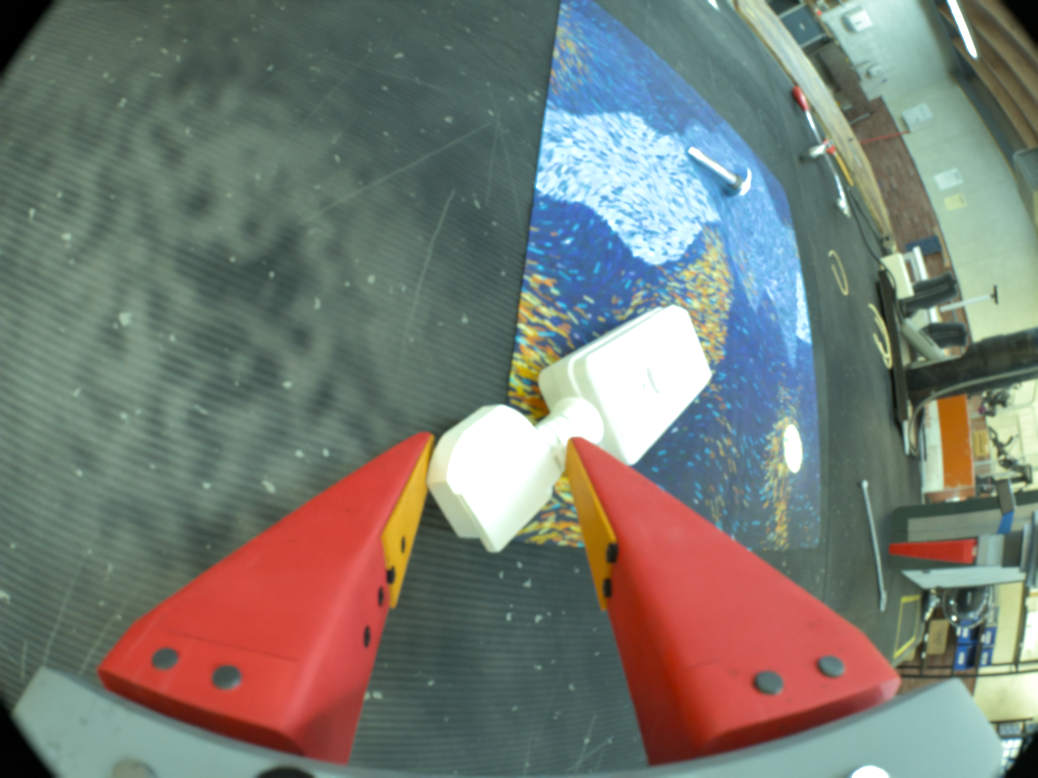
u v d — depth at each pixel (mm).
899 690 2908
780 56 820
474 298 196
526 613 183
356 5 181
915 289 1044
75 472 95
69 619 83
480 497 139
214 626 55
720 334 316
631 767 202
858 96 4641
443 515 170
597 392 176
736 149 430
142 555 105
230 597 62
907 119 4485
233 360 134
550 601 191
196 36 129
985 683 2249
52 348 95
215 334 131
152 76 118
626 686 209
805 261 500
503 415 157
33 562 79
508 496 146
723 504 283
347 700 61
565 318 224
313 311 153
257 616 59
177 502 115
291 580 70
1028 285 2986
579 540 205
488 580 176
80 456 97
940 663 2696
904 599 707
